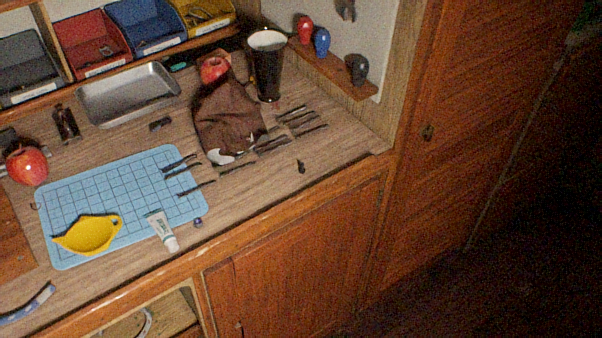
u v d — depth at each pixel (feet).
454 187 4.483
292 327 4.534
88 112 3.714
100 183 3.278
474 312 5.788
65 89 3.792
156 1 4.440
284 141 3.499
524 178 5.517
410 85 3.034
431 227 4.829
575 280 6.014
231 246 2.993
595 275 6.049
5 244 2.912
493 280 6.047
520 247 6.336
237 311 3.637
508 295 5.913
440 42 2.852
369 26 3.040
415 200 4.181
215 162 3.299
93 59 4.167
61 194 3.226
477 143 4.120
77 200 3.190
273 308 4.016
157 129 3.520
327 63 3.405
